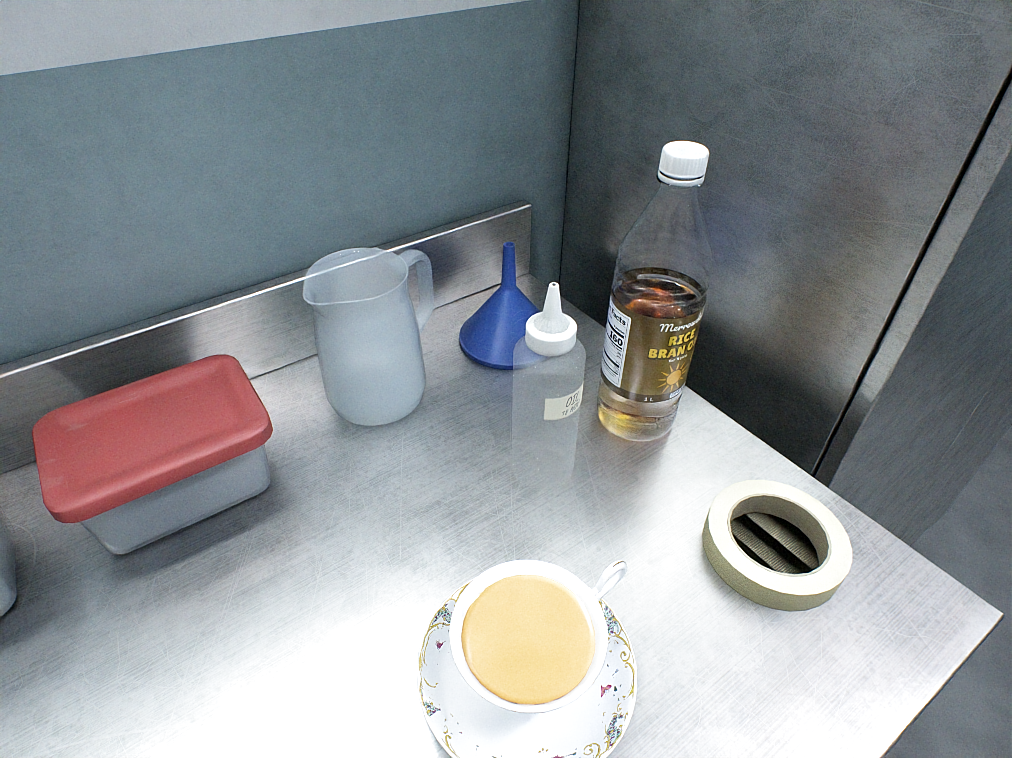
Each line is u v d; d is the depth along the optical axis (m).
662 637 0.469
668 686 0.442
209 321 0.624
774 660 0.456
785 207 0.585
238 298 0.631
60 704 0.432
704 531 0.531
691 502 0.563
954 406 0.836
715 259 0.676
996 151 0.441
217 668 0.451
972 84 0.435
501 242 0.796
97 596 0.493
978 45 0.424
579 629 0.410
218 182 0.578
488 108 0.703
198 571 0.510
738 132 0.596
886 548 0.528
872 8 0.467
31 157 0.489
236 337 0.651
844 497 0.738
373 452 0.608
